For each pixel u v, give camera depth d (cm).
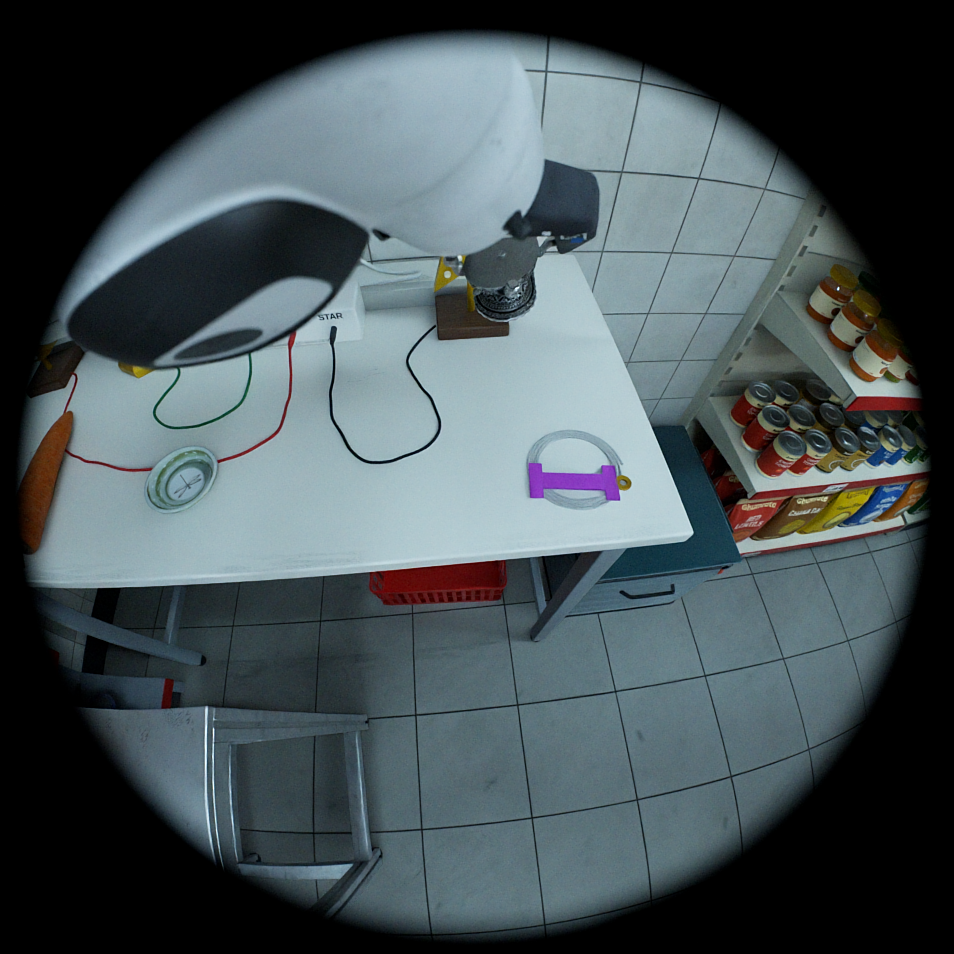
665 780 102.2
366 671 118.2
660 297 84.7
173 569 41.5
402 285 62.1
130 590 129.1
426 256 72.7
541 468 47.8
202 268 9.3
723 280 81.3
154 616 124.8
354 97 6.5
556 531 44.1
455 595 120.9
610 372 57.0
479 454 49.5
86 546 42.6
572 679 117.2
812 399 96.6
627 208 67.3
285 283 11.0
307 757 105.5
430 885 89.5
